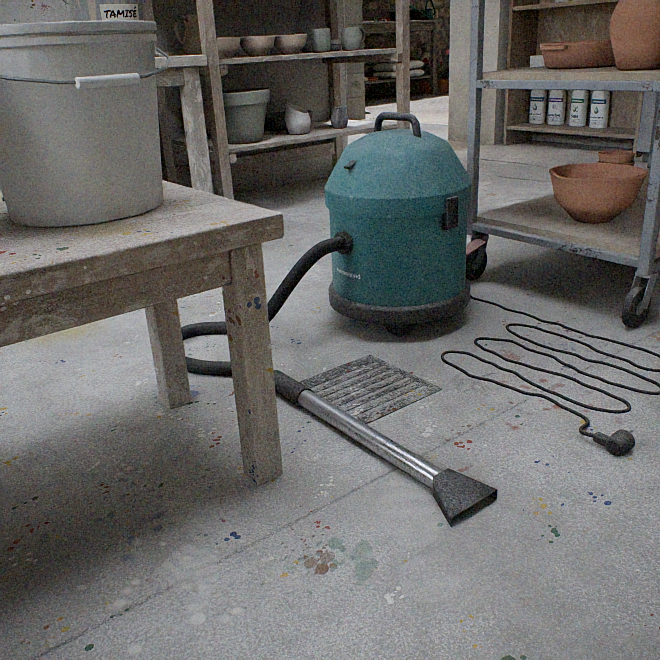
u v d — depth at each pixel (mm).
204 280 924
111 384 1445
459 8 4246
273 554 935
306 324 1700
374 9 8252
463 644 780
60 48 814
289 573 900
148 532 991
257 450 1058
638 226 1708
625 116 3872
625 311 1540
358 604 844
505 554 912
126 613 850
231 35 3041
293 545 950
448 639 788
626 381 1341
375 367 1450
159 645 801
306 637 801
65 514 1041
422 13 8097
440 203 1456
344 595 859
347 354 1524
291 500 1044
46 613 856
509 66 4103
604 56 1668
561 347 1500
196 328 1653
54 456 1194
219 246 880
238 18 3039
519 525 964
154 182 973
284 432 1229
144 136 930
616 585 851
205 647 795
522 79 1653
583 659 753
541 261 2071
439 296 1550
